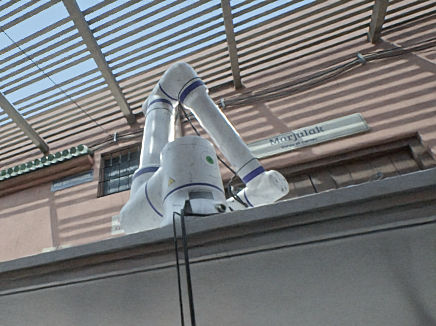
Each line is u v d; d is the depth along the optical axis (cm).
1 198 379.5
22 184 367.4
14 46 292.4
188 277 49.7
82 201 318.0
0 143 396.5
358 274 74.7
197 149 76.2
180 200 68.3
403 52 260.1
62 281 66.2
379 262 68.9
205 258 56.6
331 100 262.7
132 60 303.9
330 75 278.1
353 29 279.2
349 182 227.0
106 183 336.1
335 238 50.8
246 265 70.3
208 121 114.4
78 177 341.4
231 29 268.9
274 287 82.3
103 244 65.2
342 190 50.8
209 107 114.2
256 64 307.3
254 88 307.9
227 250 54.3
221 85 326.9
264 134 271.4
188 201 67.9
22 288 69.8
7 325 116.4
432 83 234.0
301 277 76.4
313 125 253.9
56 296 88.4
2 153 411.6
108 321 111.7
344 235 50.5
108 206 299.3
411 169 214.5
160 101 122.4
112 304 94.8
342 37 298.0
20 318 108.2
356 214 49.4
